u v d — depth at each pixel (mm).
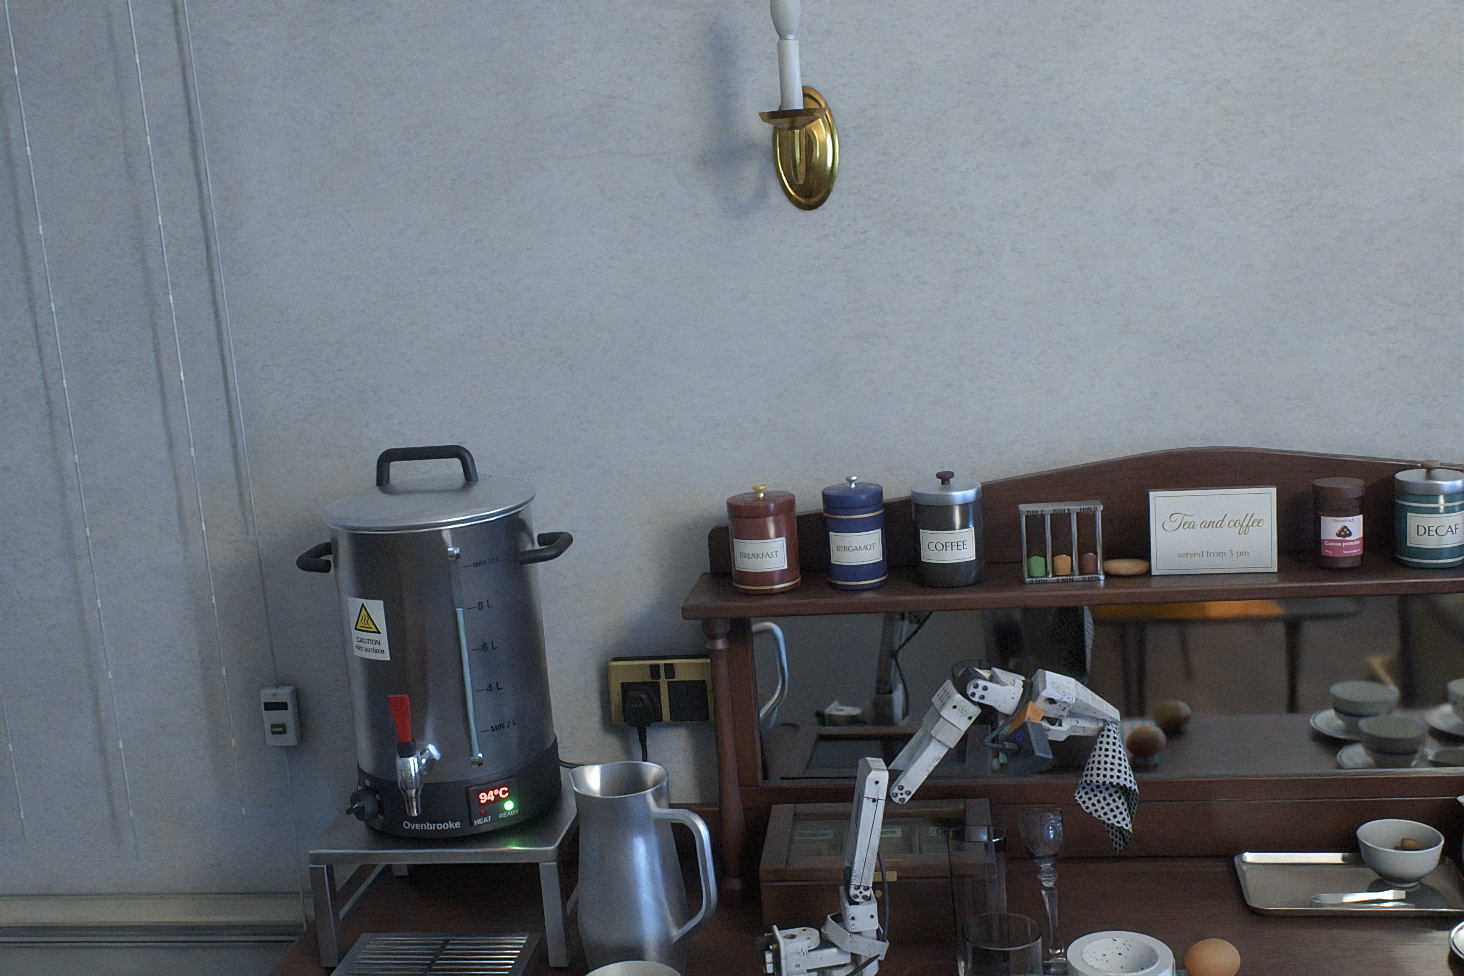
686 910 1803
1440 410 1939
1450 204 1891
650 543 2116
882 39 1947
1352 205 1907
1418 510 1809
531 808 1907
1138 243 1951
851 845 1734
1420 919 1823
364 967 1853
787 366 2043
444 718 1843
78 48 2095
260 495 2182
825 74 1965
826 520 1923
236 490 2186
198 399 2168
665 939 1770
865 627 2035
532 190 2046
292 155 2082
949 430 2029
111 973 2366
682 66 1988
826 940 1743
